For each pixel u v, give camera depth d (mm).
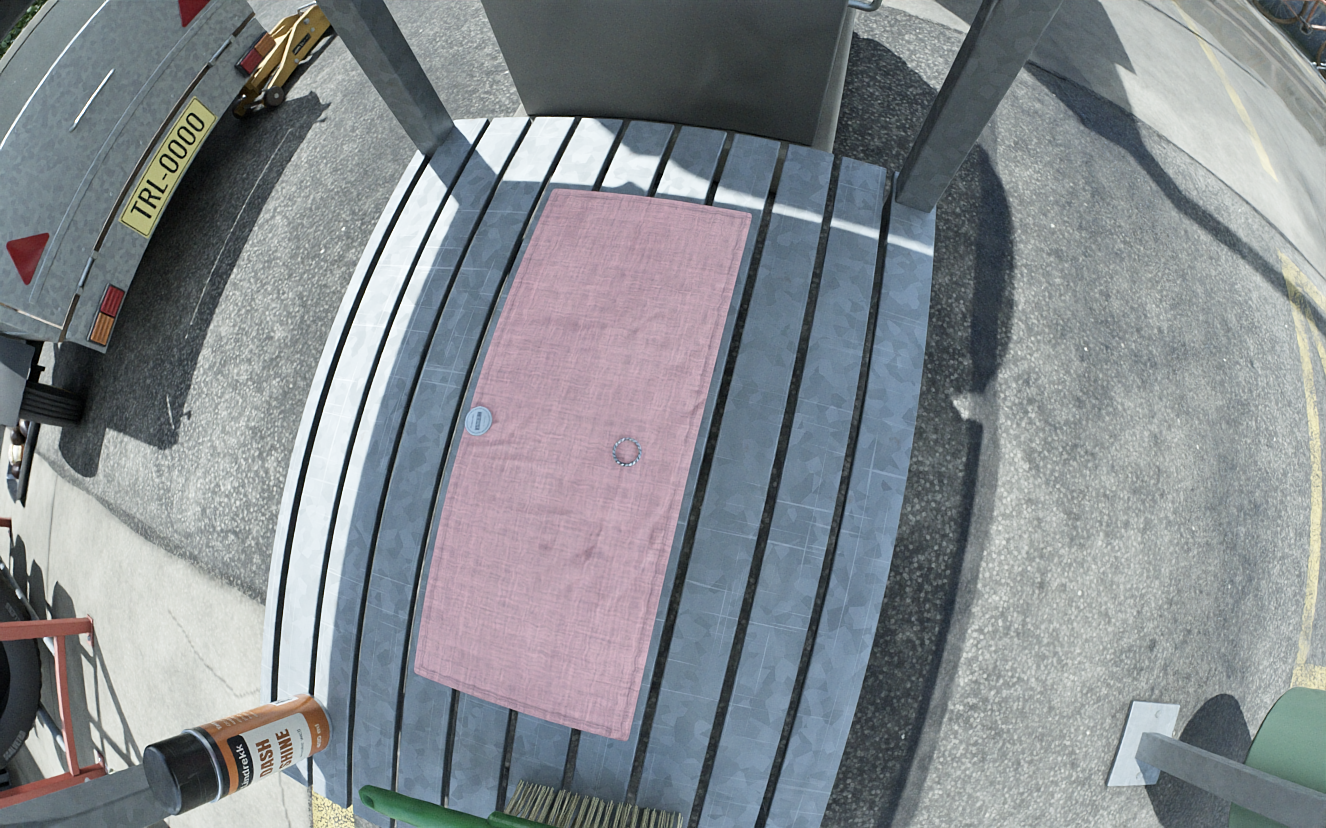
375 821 382
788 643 399
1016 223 707
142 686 628
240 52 486
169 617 643
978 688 651
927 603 659
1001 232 704
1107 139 735
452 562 401
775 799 389
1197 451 681
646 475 407
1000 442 677
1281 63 903
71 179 254
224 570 654
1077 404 683
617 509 405
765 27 410
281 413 675
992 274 697
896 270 423
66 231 298
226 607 647
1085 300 698
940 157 349
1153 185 728
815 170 431
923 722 647
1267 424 689
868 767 642
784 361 415
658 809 388
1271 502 676
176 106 418
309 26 671
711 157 432
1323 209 770
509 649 396
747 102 543
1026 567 664
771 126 581
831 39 408
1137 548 667
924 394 681
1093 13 790
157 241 713
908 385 415
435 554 401
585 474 407
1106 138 735
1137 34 792
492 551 402
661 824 370
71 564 644
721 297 419
